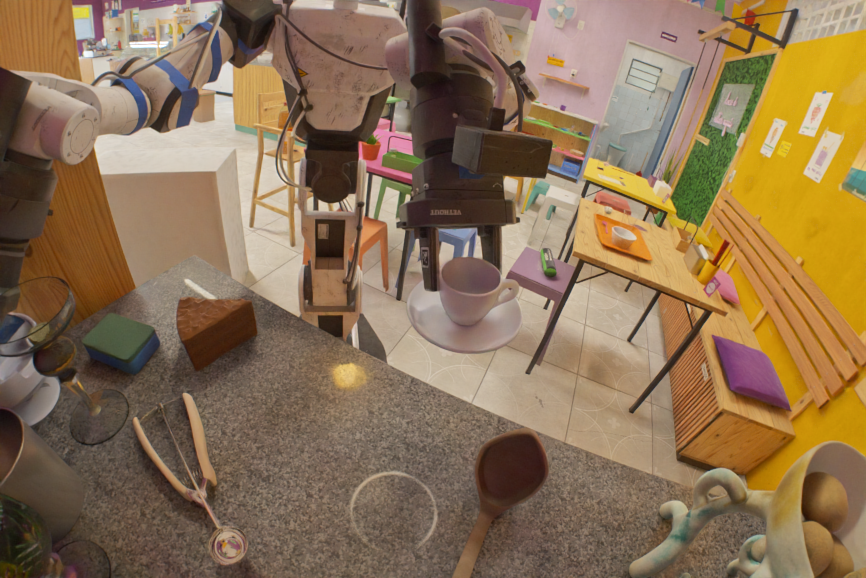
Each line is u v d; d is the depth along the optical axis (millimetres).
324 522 293
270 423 367
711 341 1544
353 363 468
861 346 877
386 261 1977
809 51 1598
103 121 308
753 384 1201
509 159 258
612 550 305
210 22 498
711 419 1233
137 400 334
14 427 194
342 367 458
